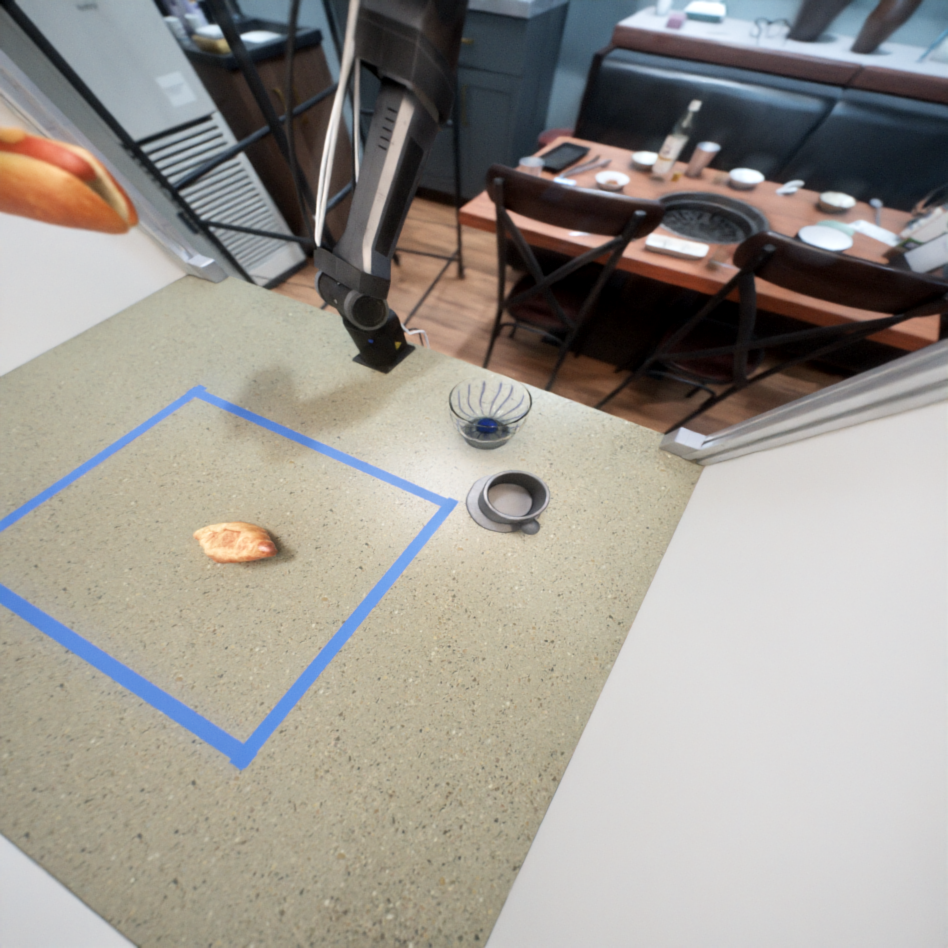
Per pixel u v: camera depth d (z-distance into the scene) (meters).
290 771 0.272
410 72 0.204
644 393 1.485
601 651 0.316
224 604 0.326
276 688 0.297
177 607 0.324
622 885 0.182
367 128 1.845
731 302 1.407
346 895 0.242
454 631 0.321
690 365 0.982
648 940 0.157
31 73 0.905
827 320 0.723
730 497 0.324
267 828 0.257
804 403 0.271
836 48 1.101
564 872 0.217
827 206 0.867
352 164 0.287
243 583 0.335
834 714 0.152
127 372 0.451
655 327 1.250
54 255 0.415
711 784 0.176
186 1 1.012
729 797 0.166
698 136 1.219
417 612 0.327
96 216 0.174
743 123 1.147
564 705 0.297
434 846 0.255
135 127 1.015
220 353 0.470
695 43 1.115
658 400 1.470
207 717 0.286
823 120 1.075
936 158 1.049
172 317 0.500
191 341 0.479
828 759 0.144
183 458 0.396
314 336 0.490
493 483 0.350
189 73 1.040
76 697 0.290
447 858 0.252
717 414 1.444
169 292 0.524
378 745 0.281
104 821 0.256
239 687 0.296
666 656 0.262
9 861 0.240
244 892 0.241
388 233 0.296
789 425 0.280
